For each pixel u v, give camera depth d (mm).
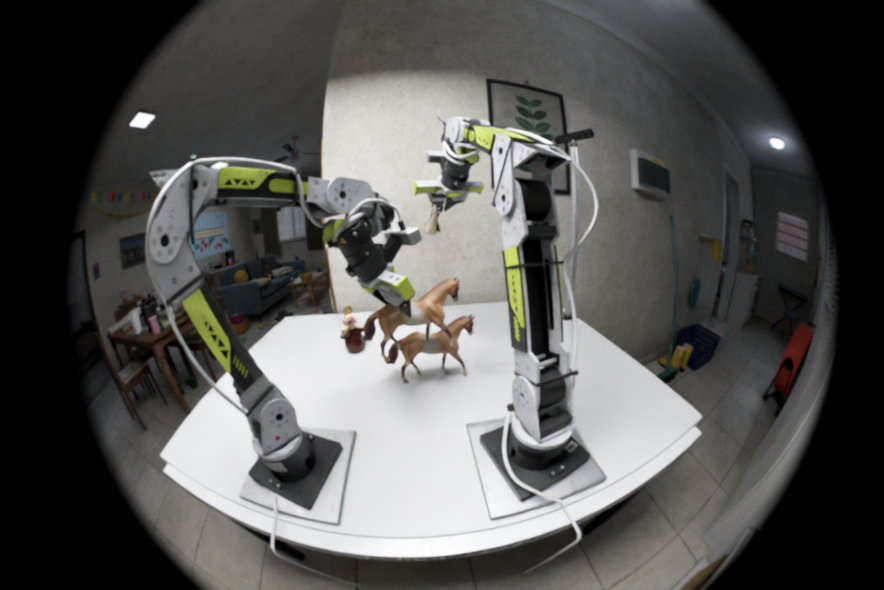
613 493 225
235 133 1798
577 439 338
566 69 813
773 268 1295
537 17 667
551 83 840
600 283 1229
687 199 1182
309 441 325
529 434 289
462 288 1100
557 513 223
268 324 2620
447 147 440
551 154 230
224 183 153
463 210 993
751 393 713
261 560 282
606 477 248
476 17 658
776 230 1087
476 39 718
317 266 5725
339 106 753
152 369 1117
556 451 267
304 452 264
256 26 421
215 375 1445
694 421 282
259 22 400
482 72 793
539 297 324
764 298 1566
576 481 258
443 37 697
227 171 152
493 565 484
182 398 740
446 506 257
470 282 1097
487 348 698
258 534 285
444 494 278
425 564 498
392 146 860
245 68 800
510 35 719
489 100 834
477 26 684
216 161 132
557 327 299
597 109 908
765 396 539
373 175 886
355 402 477
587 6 543
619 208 1107
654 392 411
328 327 853
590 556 415
